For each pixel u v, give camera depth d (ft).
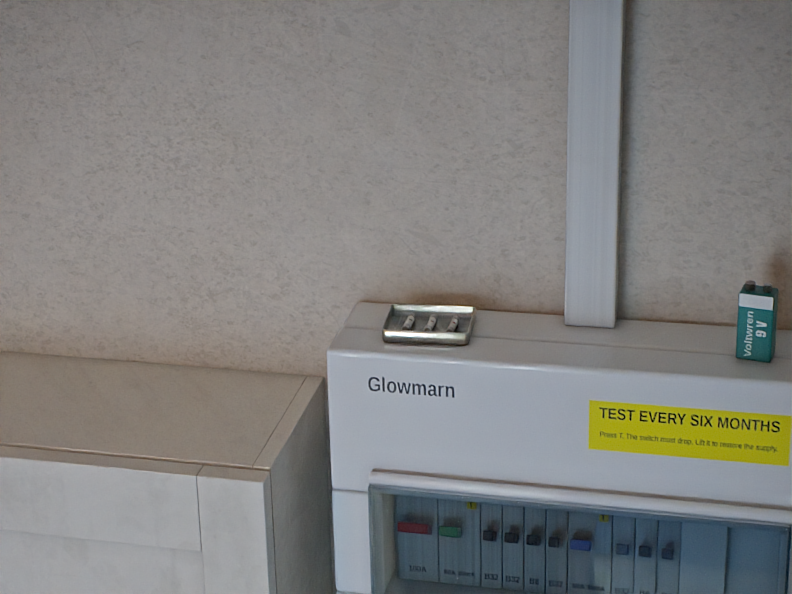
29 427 4.481
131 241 4.685
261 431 4.406
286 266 4.591
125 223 4.671
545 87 4.236
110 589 4.443
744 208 4.216
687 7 4.081
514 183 4.344
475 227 4.413
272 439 4.365
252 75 4.424
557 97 4.237
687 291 4.328
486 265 4.442
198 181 4.569
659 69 4.149
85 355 4.852
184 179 4.578
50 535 4.432
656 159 4.229
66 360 4.839
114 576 4.425
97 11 4.472
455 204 4.405
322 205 4.501
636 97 4.187
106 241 4.705
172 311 4.730
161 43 4.458
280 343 4.678
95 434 4.430
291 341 4.667
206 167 4.549
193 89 4.480
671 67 4.140
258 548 4.250
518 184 4.342
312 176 4.480
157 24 4.442
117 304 4.767
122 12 4.455
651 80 4.163
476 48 4.246
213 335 4.723
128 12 4.451
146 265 4.700
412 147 4.380
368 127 4.392
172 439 4.388
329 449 4.756
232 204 4.568
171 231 4.643
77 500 4.340
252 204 4.552
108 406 4.571
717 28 4.080
